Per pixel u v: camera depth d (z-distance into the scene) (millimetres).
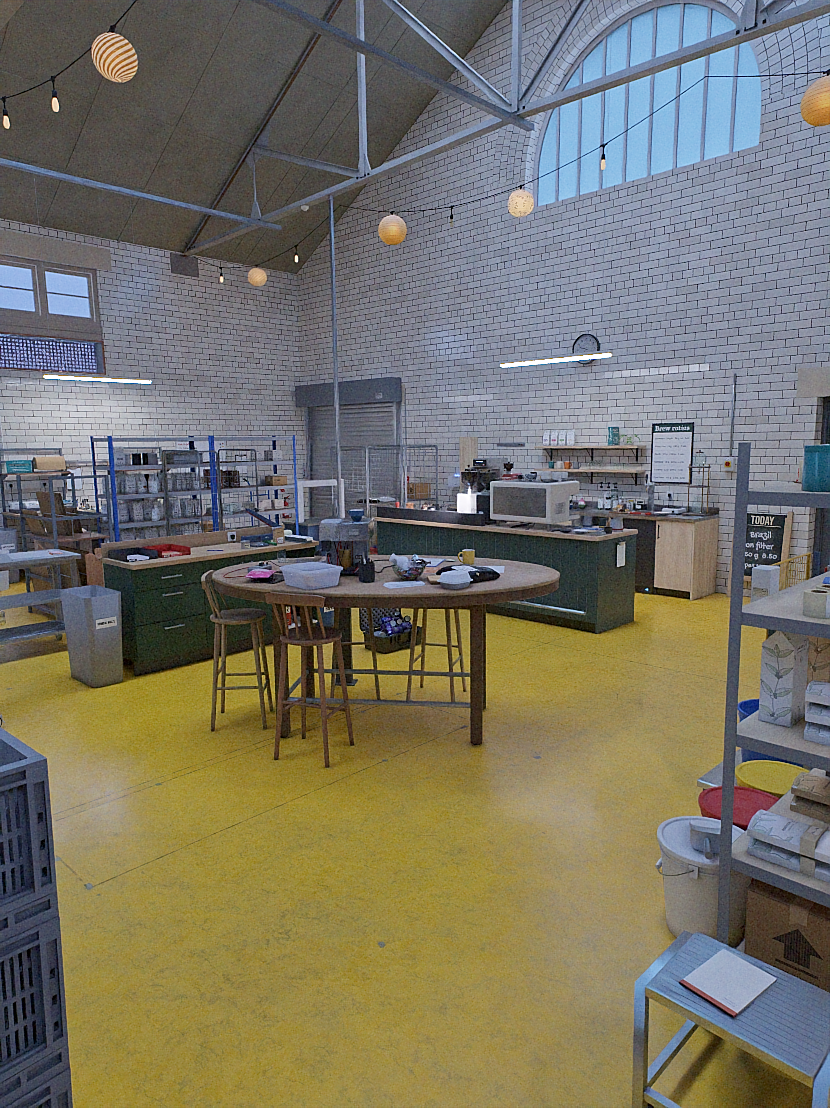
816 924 2276
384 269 12152
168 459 8732
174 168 10528
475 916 2957
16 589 9751
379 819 3711
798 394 8124
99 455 11471
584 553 7136
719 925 2450
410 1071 2251
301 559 5354
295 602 4186
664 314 9040
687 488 9080
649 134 9118
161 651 6104
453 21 10016
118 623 5820
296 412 13959
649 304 9155
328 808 3829
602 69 9441
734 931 2743
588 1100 2152
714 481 8848
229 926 2921
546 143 10113
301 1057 2307
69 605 5853
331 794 3979
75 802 3946
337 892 3123
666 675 5890
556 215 9895
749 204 8263
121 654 5877
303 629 4522
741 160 8273
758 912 2391
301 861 3355
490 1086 2198
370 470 11582
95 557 7173
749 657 6347
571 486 7648
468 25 10160
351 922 2931
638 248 9175
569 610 7208
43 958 1076
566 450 10181
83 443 11288
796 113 7868
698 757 4388
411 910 2998
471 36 10338
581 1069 2253
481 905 3025
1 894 1044
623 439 9585
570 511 9486
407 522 8681
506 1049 2326
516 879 3198
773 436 8346
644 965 2682
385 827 3634
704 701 5308
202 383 12563
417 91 10853
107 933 2898
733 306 8488
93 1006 2532
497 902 3043
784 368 8195
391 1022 2435
